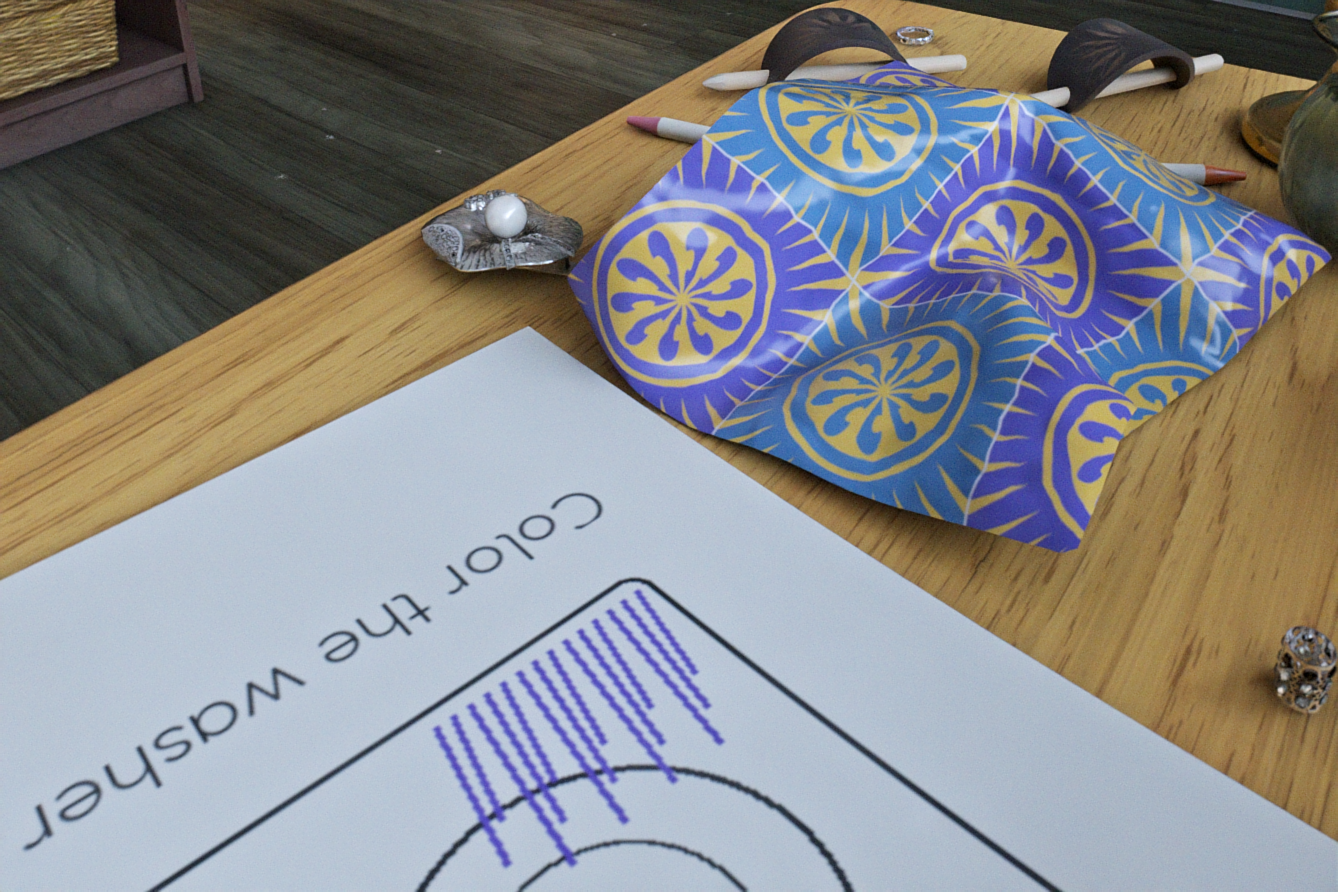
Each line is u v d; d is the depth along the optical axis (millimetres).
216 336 365
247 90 1854
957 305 338
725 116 356
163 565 266
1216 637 253
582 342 367
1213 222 374
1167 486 302
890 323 355
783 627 256
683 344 341
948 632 254
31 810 203
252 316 377
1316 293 387
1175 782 214
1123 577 272
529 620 256
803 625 256
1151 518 291
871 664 245
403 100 1817
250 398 336
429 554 275
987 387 297
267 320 375
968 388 301
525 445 314
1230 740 227
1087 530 288
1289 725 229
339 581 265
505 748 224
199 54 2007
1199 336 353
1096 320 364
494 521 286
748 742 226
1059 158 381
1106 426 277
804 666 245
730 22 2148
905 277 372
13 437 313
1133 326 361
